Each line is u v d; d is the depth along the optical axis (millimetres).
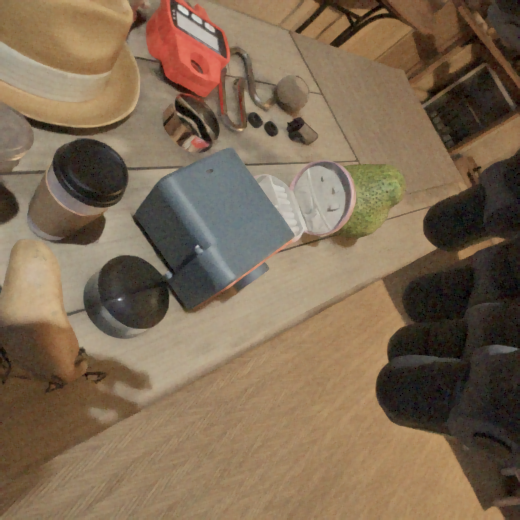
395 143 1321
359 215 772
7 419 368
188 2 777
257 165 782
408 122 1502
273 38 1049
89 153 401
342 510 1699
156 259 541
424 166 1417
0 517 996
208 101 757
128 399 445
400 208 1144
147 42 705
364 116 1234
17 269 355
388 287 2707
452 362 73
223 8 939
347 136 1095
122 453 1233
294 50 1104
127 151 583
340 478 1762
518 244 97
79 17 473
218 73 716
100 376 407
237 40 922
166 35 675
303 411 1777
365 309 2420
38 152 492
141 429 1298
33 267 358
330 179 730
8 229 434
